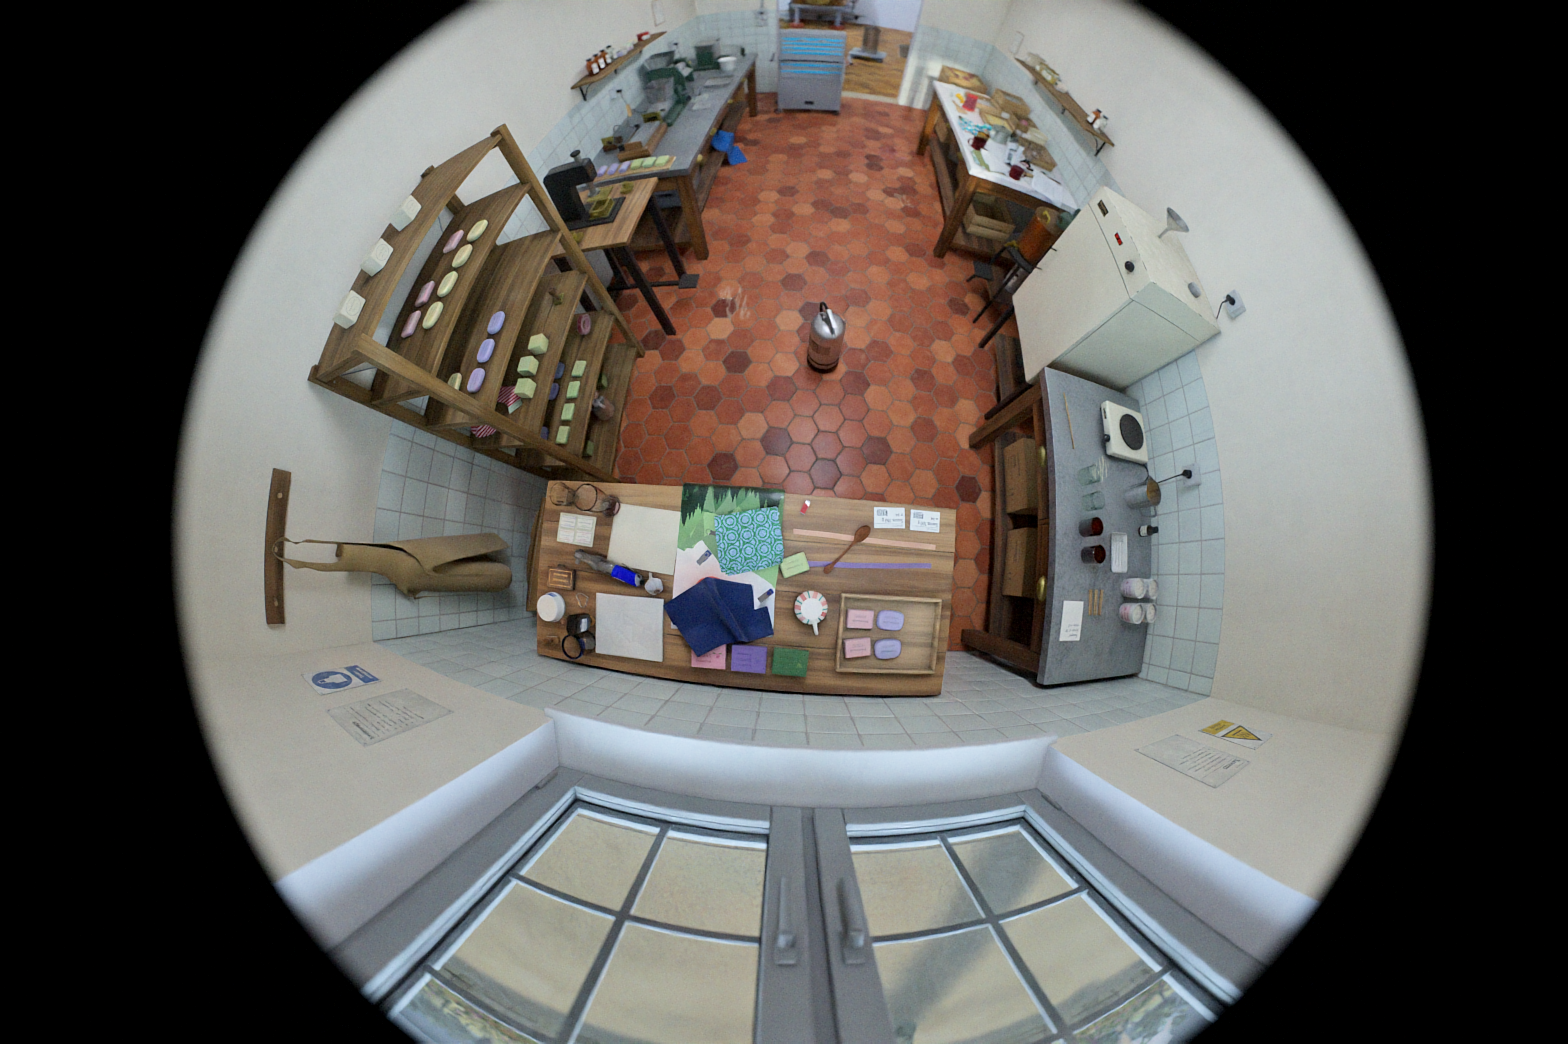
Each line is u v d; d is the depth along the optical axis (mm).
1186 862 259
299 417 382
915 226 2334
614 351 2042
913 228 2331
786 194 2322
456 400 801
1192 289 744
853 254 2290
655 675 1213
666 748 767
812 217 2307
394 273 418
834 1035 183
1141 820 415
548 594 1177
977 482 2199
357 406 633
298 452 406
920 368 2239
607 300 1572
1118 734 770
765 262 2262
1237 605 798
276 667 261
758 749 774
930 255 2314
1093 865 408
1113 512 1309
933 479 2190
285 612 365
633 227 1319
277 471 320
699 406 2175
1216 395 877
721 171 2333
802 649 1236
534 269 1014
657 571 1236
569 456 1535
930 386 2231
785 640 1236
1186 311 779
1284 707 466
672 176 1474
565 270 1451
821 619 1186
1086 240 1009
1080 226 1015
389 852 187
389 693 536
